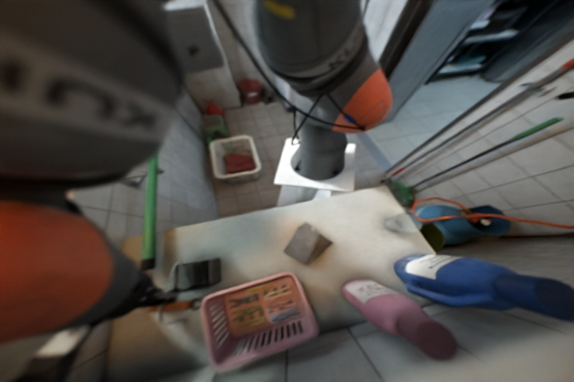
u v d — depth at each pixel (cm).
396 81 133.5
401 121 192.0
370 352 31.3
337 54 21.4
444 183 108.4
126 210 58.5
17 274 10.5
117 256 19.1
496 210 80.6
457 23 102.6
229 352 35.2
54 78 6.8
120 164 11.3
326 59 21.4
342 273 46.3
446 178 106.2
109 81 8.0
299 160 67.0
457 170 98.6
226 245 50.5
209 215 125.8
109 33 7.3
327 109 33.6
